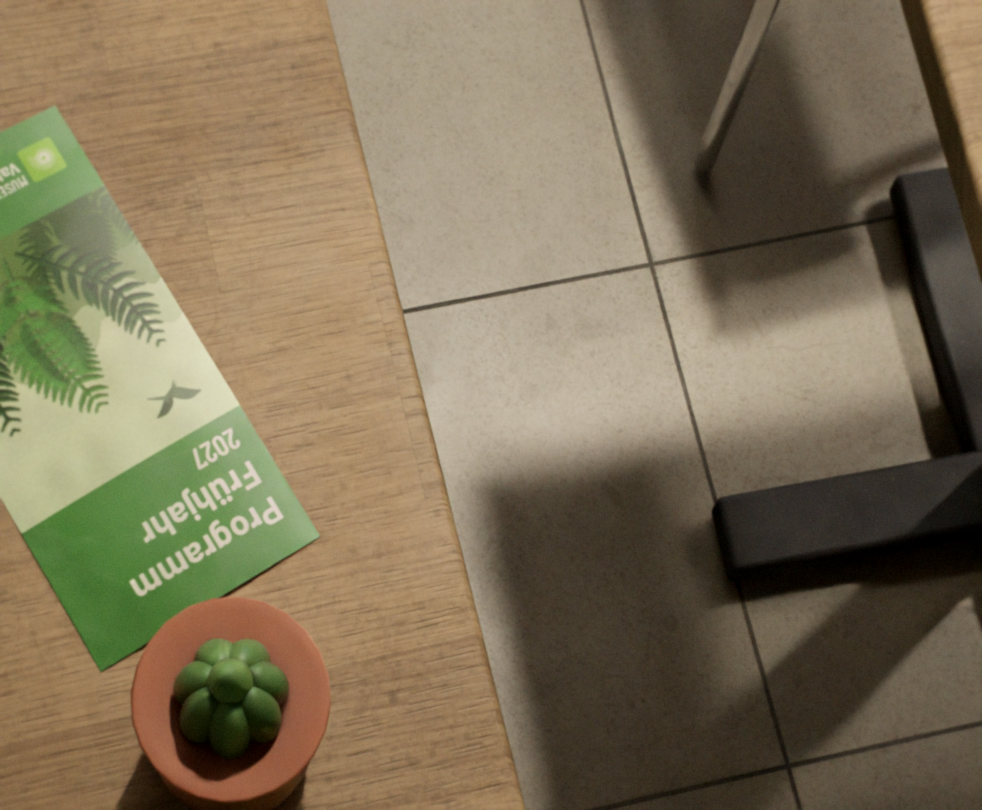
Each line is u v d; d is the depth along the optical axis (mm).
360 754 813
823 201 1763
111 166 887
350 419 859
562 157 1755
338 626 829
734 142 1774
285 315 872
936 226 1724
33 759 801
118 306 865
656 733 1597
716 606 1636
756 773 1594
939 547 1669
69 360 854
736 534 1619
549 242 1728
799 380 1706
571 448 1669
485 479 1654
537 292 1712
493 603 1620
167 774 745
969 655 1641
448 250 1717
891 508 1638
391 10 1787
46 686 811
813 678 1623
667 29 1805
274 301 873
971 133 929
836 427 1695
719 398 1695
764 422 1691
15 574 825
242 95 904
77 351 856
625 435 1677
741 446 1683
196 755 749
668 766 1590
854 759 1605
